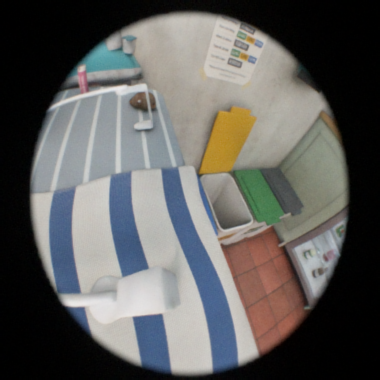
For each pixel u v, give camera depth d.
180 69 0.431
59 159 0.143
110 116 0.201
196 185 0.171
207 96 0.532
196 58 0.417
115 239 0.119
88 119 0.187
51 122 0.167
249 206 0.768
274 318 0.898
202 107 0.563
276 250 1.198
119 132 0.188
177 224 0.140
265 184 0.868
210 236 0.141
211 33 0.367
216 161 0.758
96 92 0.150
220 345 0.095
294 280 1.087
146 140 0.192
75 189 0.130
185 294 0.111
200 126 0.633
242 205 0.784
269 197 0.817
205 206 0.674
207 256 0.129
